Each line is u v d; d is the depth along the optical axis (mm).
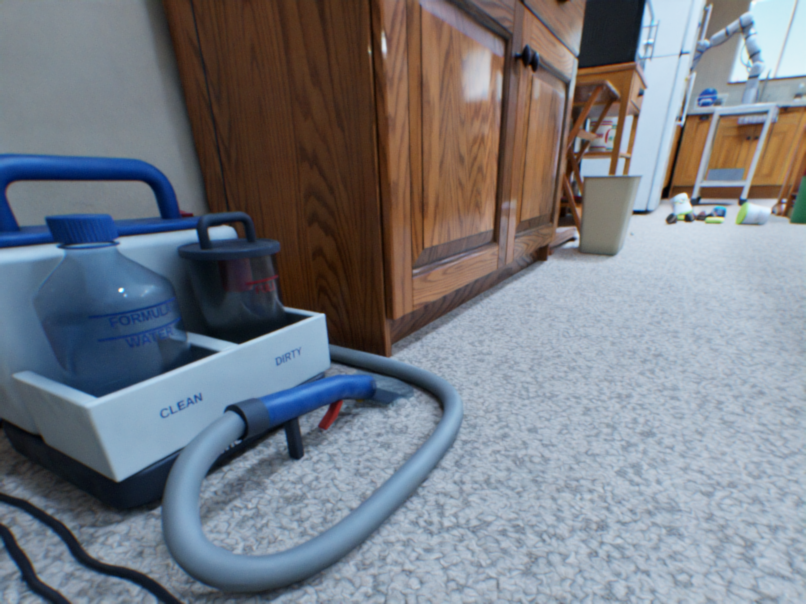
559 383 668
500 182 1000
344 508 422
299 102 640
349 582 345
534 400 619
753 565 358
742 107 3790
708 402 610
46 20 593
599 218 1665
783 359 748
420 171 696
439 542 382
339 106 611
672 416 575
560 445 516
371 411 594
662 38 2900
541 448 511
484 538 385
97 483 399
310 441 528
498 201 1018
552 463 484
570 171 2433
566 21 1154
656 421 564
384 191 634
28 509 418
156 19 703
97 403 356
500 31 837
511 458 494
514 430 547
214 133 746
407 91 615
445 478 462
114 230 387
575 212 2151
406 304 739
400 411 593
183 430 428
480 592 336
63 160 447
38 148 612
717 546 375
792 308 1024
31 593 341
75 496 442
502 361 748
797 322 930
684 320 950
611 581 344
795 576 348
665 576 348
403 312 736
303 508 422
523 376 692
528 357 764
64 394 368
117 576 353
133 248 474
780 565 358
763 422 560
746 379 677
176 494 345
